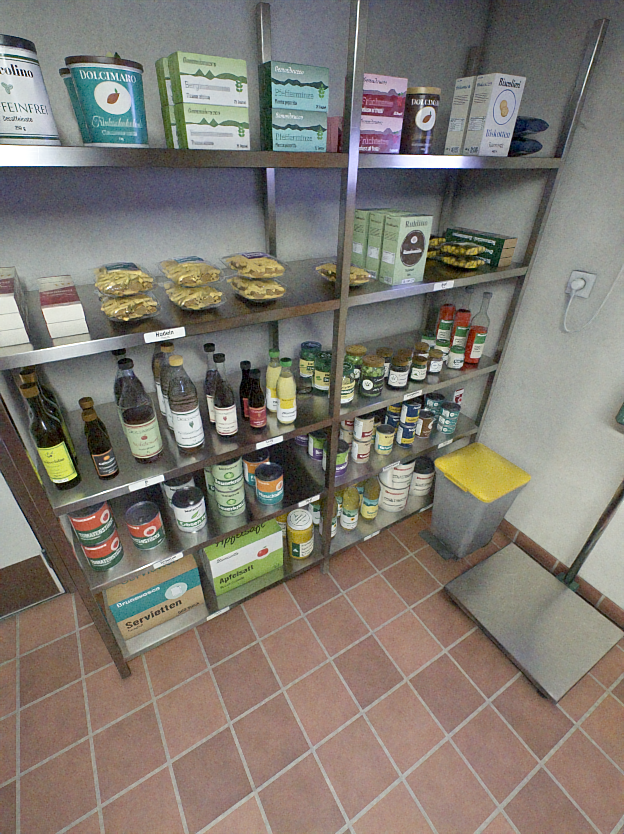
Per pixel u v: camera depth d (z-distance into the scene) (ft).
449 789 3.960
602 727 4.417
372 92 3.042
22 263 3.611
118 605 4.373
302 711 4.489
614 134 4.045
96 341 2.789
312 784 3.972
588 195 4.376
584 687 4.748
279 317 3.452
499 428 6.196
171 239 4.145
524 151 4.195
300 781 3.989
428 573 6.001
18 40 2.052
